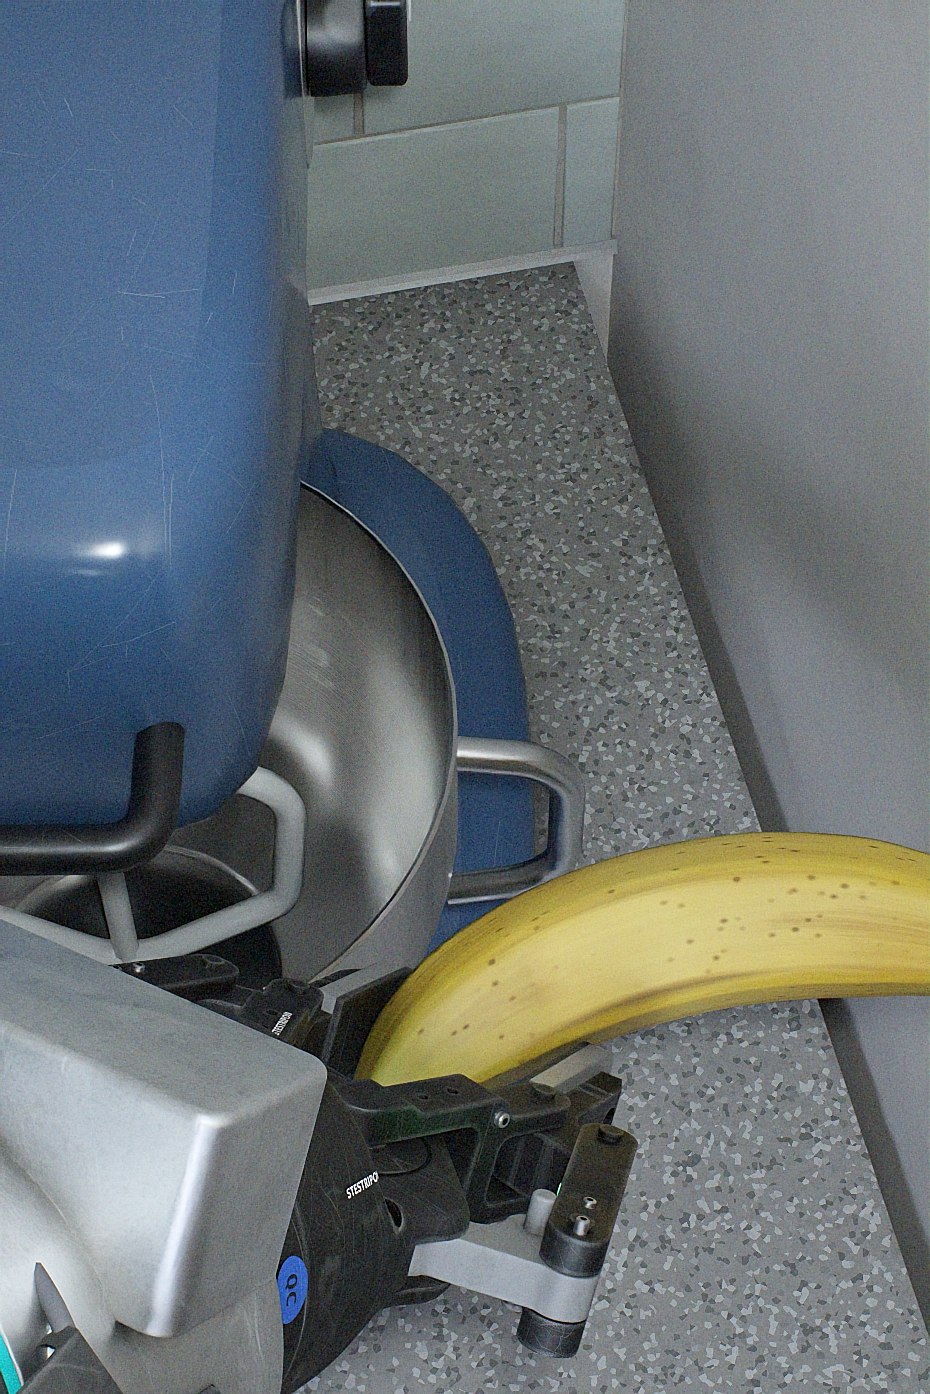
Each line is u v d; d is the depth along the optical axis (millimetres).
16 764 621
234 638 608
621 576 996
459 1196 519
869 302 763
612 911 610
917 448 744
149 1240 395
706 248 938
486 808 902
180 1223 393
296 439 671
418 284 1075
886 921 603
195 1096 394
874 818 859
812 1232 856
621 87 1019
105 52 651
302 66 711
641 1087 884
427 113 1005
